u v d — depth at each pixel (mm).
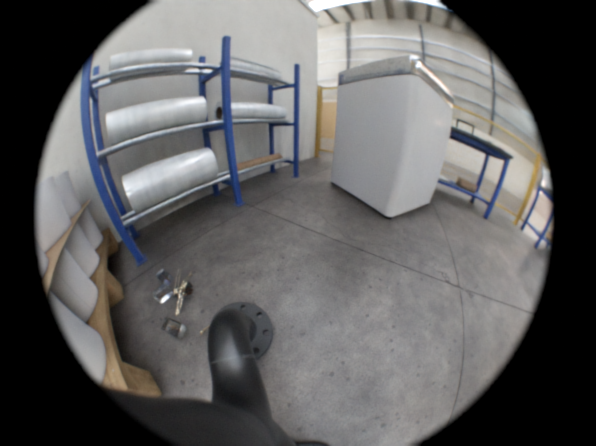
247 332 252
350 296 478
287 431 131
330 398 209
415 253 628
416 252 633
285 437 66
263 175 1605
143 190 526
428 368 206
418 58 347
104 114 320
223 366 157
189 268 557
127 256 548
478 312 275
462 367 145
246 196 1156
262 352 310
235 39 711
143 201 543
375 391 203
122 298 346
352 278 543
